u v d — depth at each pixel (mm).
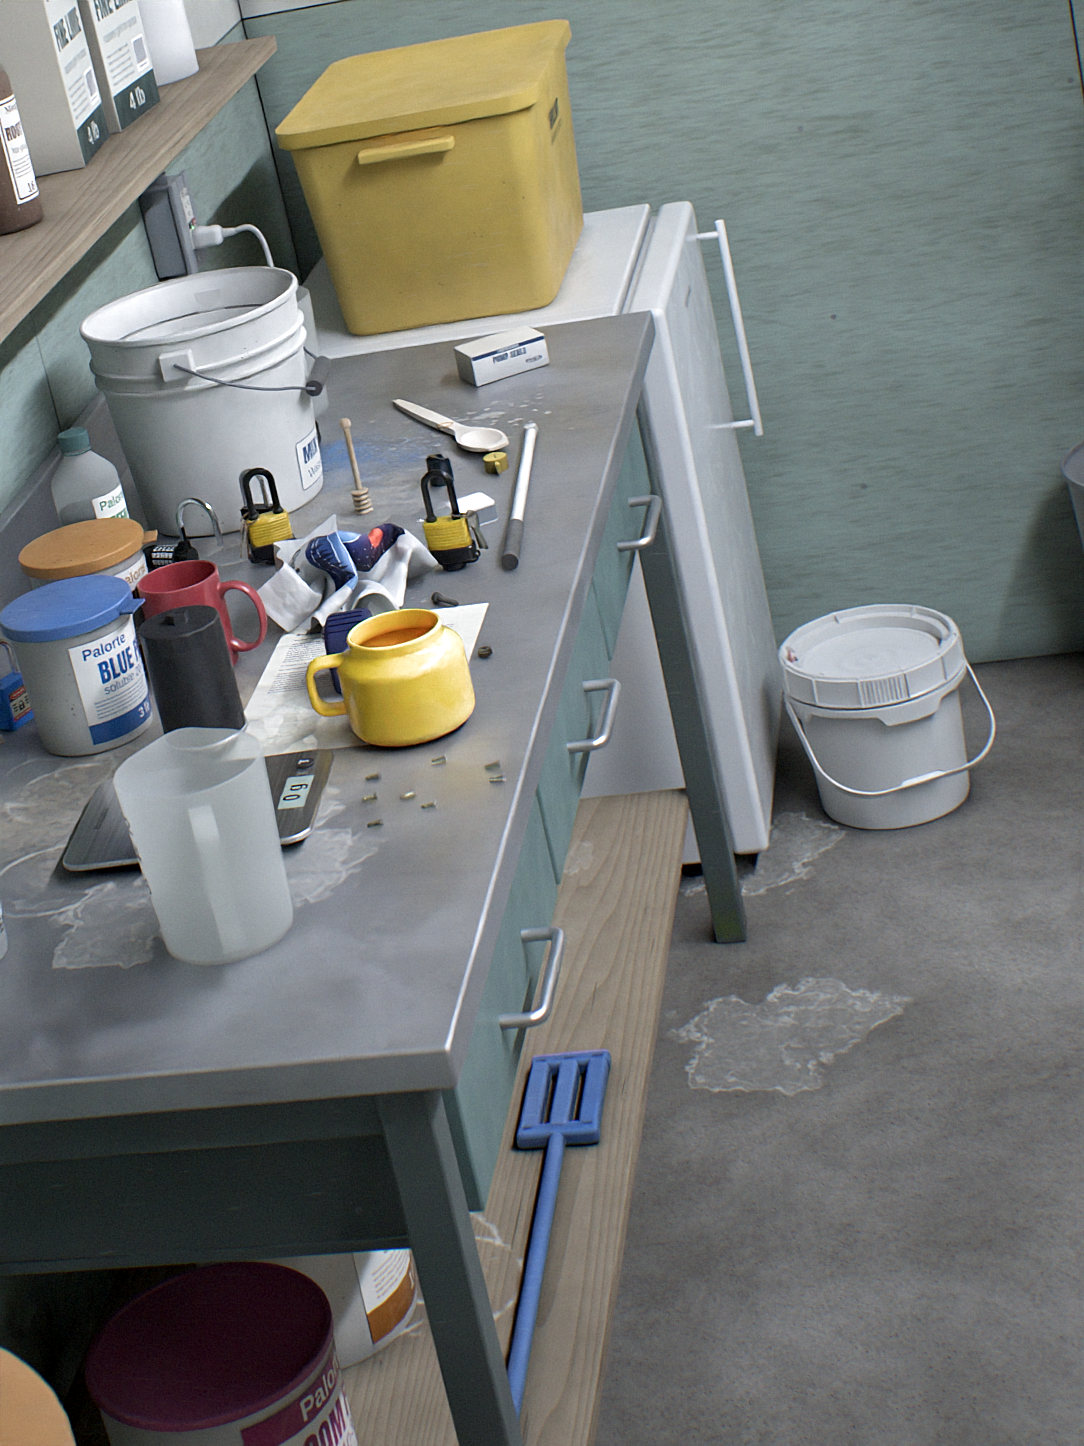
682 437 3799
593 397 3350
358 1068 2047
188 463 3148
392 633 2598
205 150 4099
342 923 2240
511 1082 2337
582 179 4371
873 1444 2835
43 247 2746
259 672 2771
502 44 4099
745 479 4469
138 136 3169
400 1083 2044
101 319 3271
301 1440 2452
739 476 4305
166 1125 2130
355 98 3962
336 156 3825
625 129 4333
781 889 3941
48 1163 2231
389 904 2253
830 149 4278
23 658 2657
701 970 3782
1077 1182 3166
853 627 4168
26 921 2367
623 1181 2973
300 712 2652
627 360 3457
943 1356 2938
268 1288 2573
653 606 3703
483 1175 2195
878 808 4025
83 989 2231
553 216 3905
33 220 2840
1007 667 4450
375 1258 2774
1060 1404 2830
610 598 3177
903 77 4221
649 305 3775
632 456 3495
